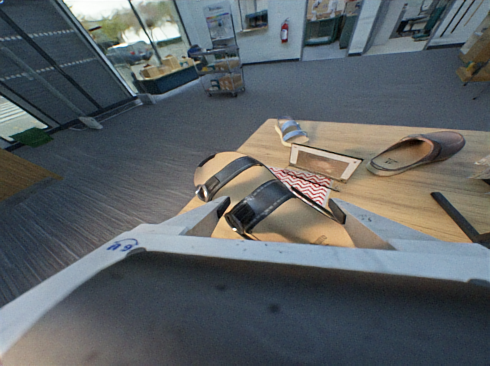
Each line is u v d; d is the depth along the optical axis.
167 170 1.809
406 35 5.046
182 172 1.741
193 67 4.801
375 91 2.473
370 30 3.709
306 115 2.250
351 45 4.041
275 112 2.471
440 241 0.068
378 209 0.359
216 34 4.973
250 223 0.129
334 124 0.639
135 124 3.009
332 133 0.597
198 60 5.089
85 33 3.248
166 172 1.785
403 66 3.083
